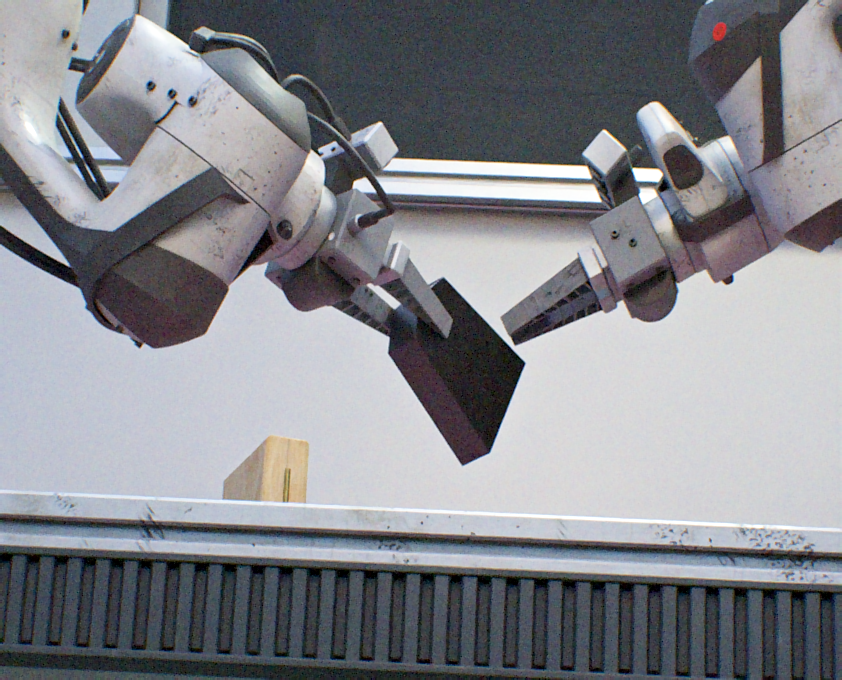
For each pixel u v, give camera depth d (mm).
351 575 939
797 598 936
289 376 2361
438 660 928
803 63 1494
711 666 928
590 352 2363
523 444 2334
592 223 1609
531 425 2340
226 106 1391
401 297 1591
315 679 950
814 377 2350
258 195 1404
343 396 2354
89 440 2345
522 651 928
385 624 933
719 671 924
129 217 1392
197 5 2827
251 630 936
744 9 1495
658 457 2327
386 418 2346
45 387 2363
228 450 2339
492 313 2378
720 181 1587
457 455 1630
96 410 2354
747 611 932
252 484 1375
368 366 2363
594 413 2343
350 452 2335
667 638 929
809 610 931
